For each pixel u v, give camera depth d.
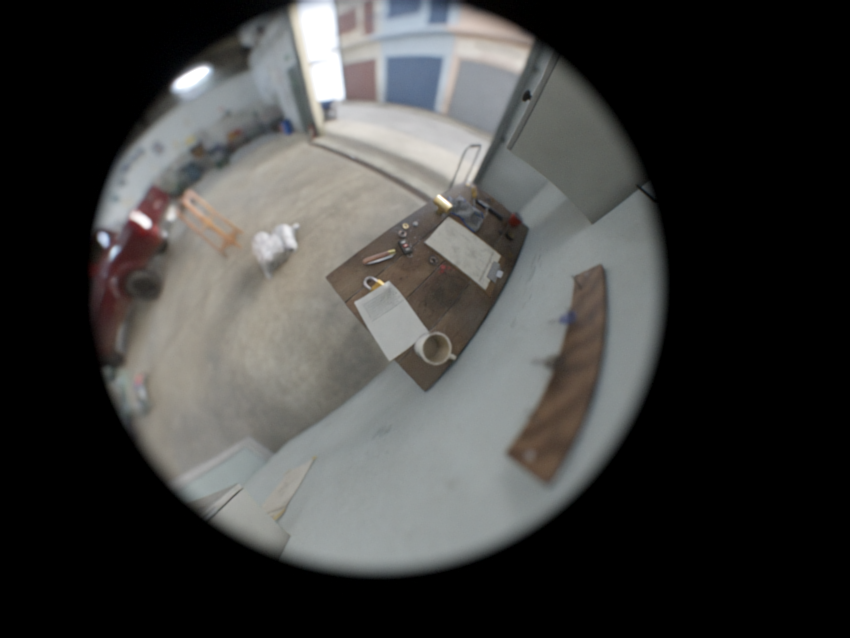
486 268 0.504
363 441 0.339
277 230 1.361
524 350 0.200
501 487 0.053
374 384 0.930
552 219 0.394
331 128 3.358
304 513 0.111
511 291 0.415
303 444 0.603
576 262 0.179
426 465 0.147
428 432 0.223
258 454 0.672
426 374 0.385
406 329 0.434
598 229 0.134
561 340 0.134
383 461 0.211
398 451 0.220
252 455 0.631
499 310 0.407
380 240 0.552
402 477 0.146
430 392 0.364
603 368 0.052
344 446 0.366
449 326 0.435
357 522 0.080
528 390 0.133
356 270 0.507
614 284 0.075
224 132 2.973
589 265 0.138
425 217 0.597
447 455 0.143
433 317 0.446
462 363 0.363
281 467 0.396
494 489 0.056
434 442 0.187
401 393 0.503
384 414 0.433
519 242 0.561
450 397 0.278
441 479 0.108
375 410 0.517
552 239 0.329
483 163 1.147
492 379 0.219
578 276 0.147
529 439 0.071
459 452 0.134
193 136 2.097
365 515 0.091
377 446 0.278
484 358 0.296
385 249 0.537
